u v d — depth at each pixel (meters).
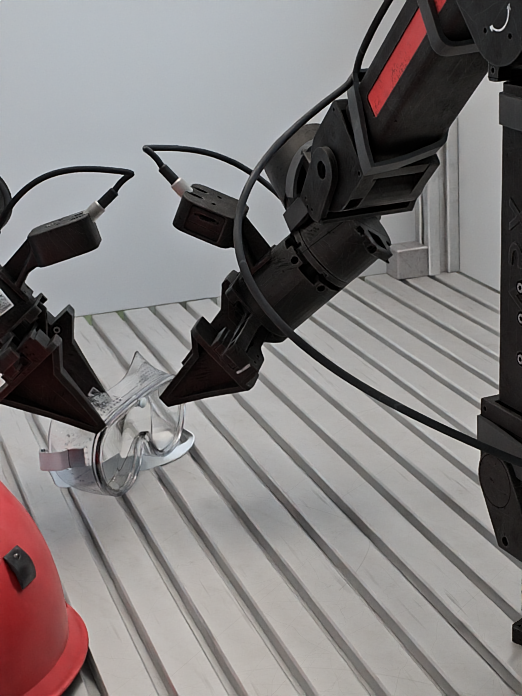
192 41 1.492
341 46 1.547
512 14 0.685
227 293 1.004
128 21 1.464
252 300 1.003
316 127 1.019
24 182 1.477
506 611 0.864
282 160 1.012
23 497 1.072
